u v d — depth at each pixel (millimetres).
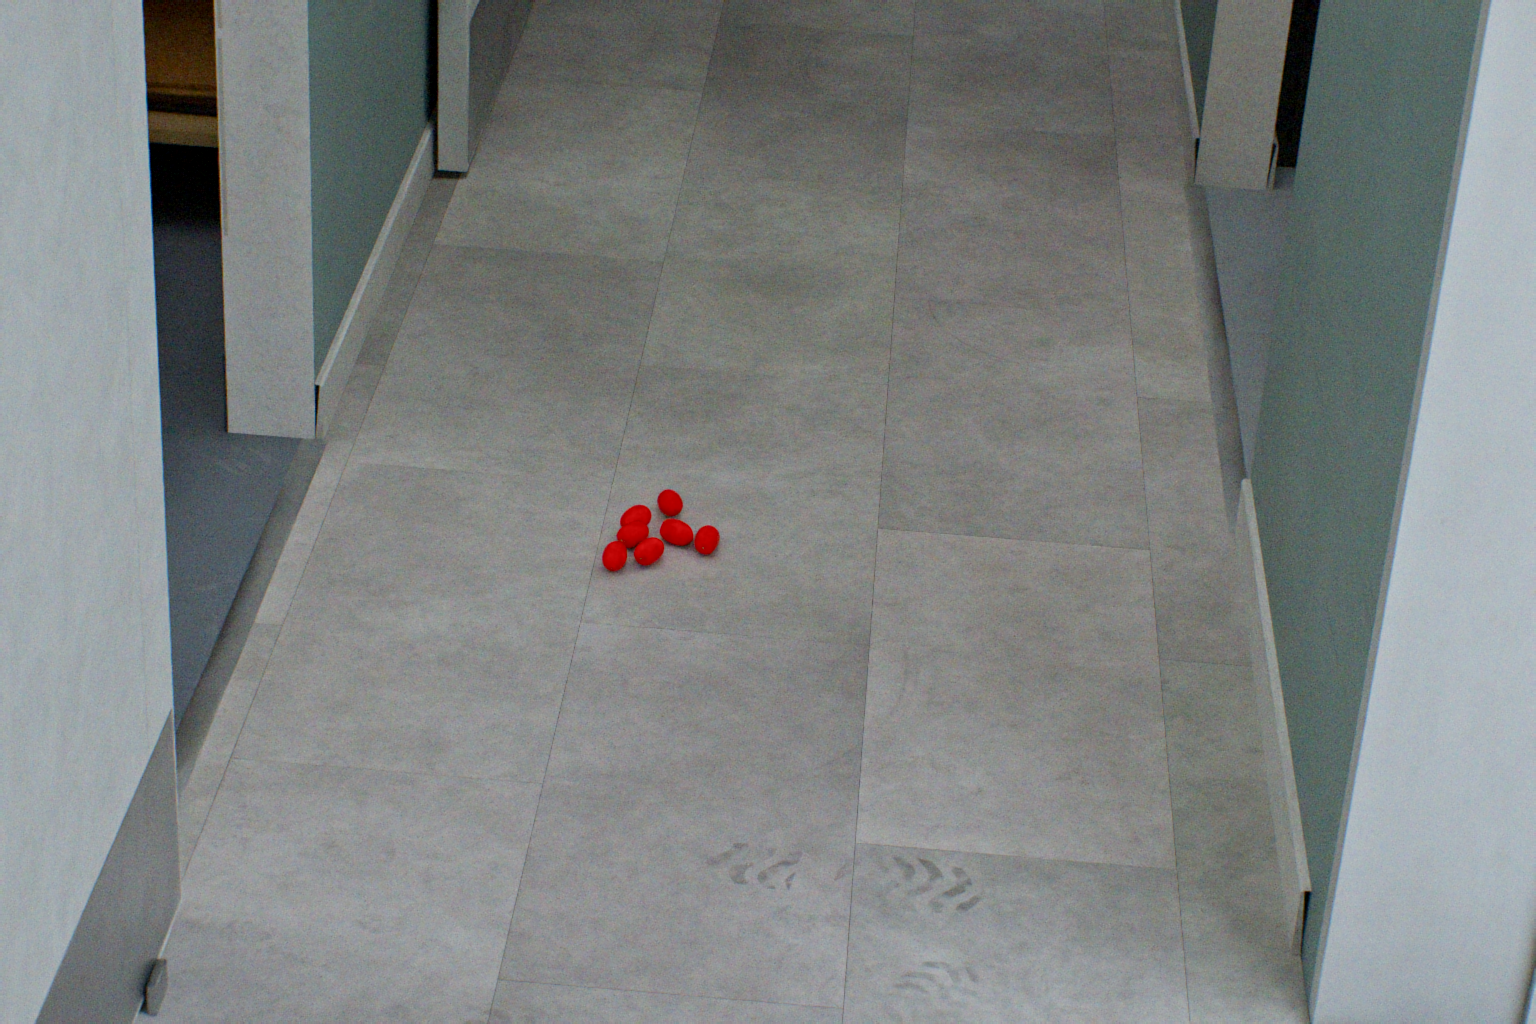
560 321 3853
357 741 3012
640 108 4484
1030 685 3169
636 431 3608
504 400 3658
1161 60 4774
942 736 3077
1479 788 2573
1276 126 4396
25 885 2214
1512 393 2399
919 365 3801
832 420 3660
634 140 4378
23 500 2129
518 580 3296
